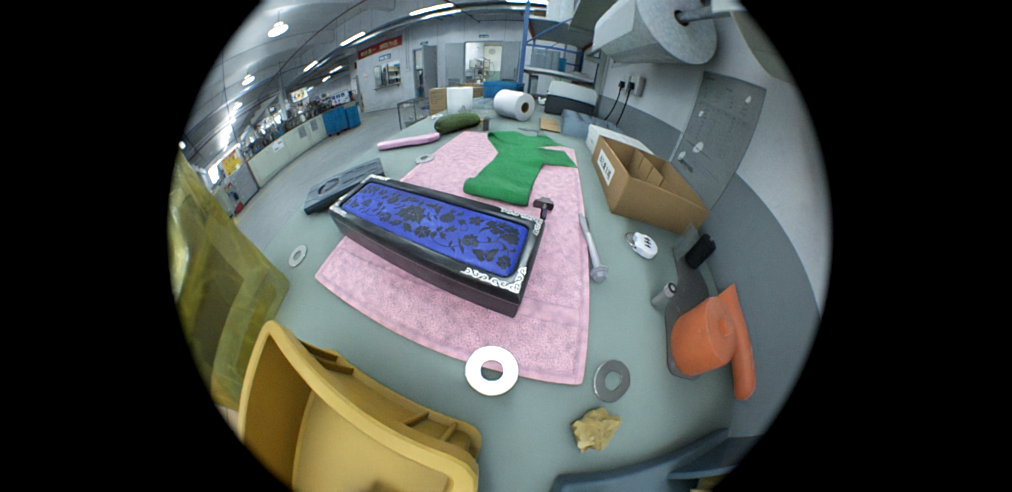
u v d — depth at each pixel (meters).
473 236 0.145
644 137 0.511
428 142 0.396
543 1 1.784
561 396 0.101
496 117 0.590
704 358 0.071
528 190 0.240
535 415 0.091
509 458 0.066
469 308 0.144
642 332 0.132
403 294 0.146
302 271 0.145
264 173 1.771
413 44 3.621
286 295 0.118
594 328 0.139
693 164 0.280
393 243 0.134
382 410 0.059
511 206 0.236
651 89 0.414
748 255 0.122
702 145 0.239
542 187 0.272
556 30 0.938
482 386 0.102
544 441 0.076
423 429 0.058
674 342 0.112
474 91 2.251
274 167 2.018
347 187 0.220
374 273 0.156
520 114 0.546
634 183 0.208
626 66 0.563
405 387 0.097
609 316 0.146
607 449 0.062
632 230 0.230
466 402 0.097
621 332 0.135
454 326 0.133
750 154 0.104
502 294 0.117
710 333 0.076
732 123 0.129
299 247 0.164
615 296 0.160
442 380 0.106
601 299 0.159
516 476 0.054
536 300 0.153
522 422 0.087
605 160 0.295
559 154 0.367
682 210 0.204
